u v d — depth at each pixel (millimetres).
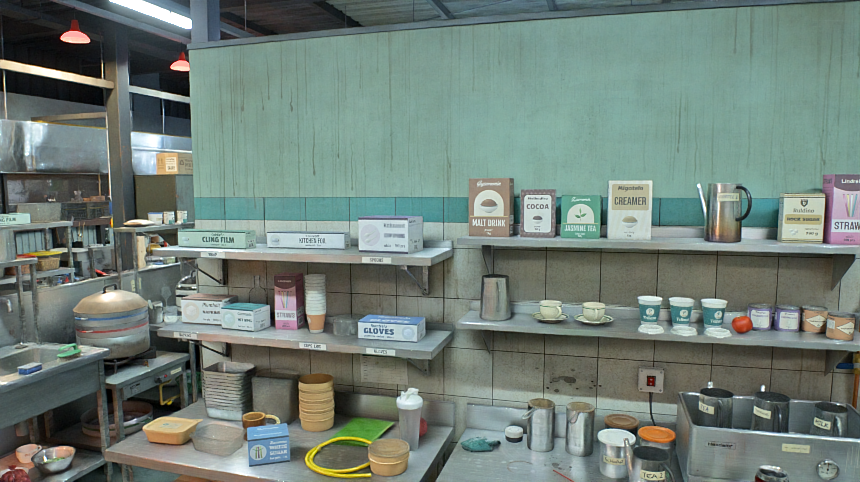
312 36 2387
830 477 1667
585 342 2218
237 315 2356
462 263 2319
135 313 3965
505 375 2319
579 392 2244
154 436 2200
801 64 1919
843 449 1655
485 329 2083
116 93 5099
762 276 2022
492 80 2211
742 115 1987
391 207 2376
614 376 2201
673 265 2102
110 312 3839
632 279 2146
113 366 4006
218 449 2160
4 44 6554
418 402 2126
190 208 5430
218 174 2585
